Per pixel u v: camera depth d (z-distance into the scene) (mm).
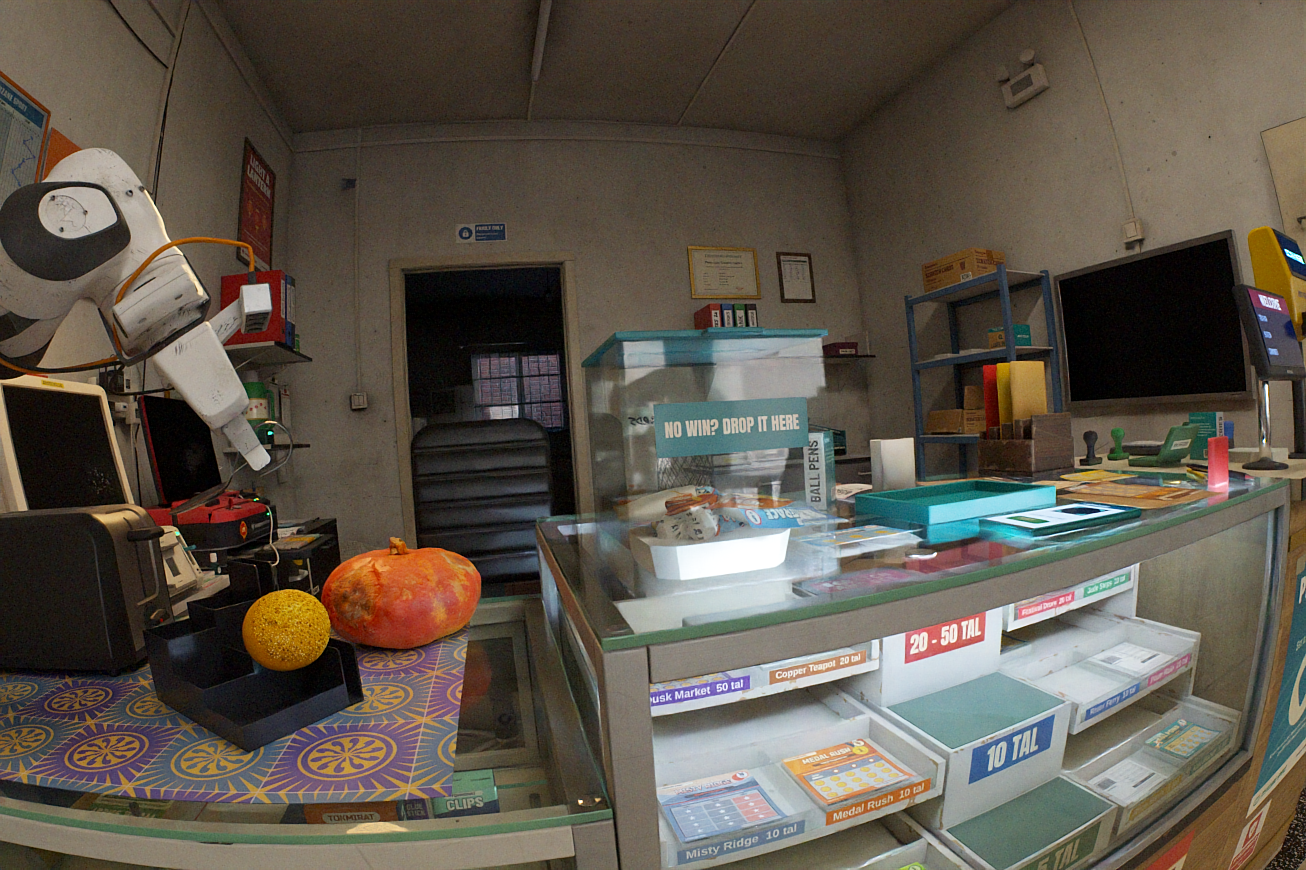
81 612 466
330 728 422
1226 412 1550
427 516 1893
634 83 3059
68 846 243
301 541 1435
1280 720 537
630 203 3538
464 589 635
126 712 409
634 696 321
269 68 2398
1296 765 584
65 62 1001
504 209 3379
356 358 3207
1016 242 2492
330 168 3152
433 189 3288
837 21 2456
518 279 6107
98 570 476
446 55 2607
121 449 1478
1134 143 1740
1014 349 2263
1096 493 605
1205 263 1532
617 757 319
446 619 616
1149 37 1505
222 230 2218
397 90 2856
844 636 348
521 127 3389
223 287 2227
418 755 385
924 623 362
